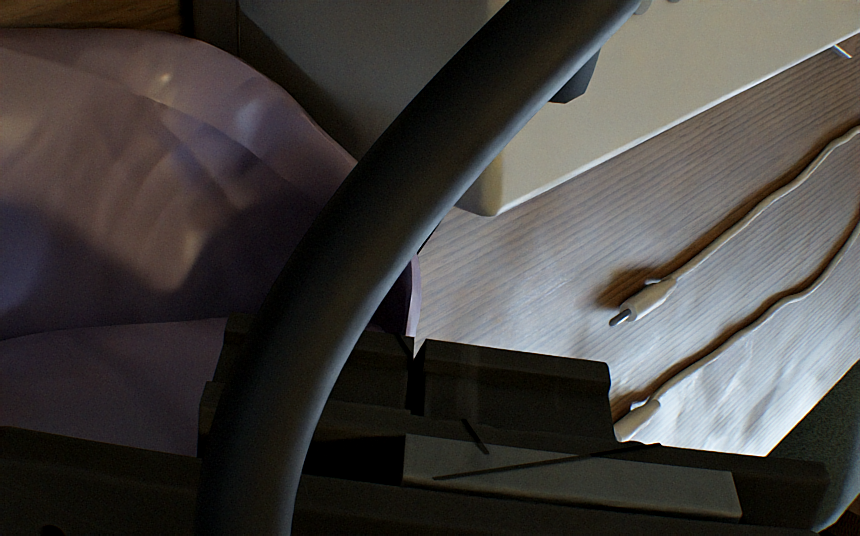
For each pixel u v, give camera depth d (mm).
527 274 464
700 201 564
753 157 597
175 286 288
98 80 256
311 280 77
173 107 274
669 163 527
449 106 78
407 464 141
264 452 77
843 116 685
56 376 222
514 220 446
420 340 424
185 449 220
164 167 279
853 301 810
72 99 250
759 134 595
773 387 730
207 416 146
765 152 608
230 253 293
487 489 140
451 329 436
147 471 133
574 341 510
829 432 1021
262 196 282
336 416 147
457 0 240
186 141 278
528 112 79
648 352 570
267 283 297
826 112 661
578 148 272
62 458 132
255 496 78
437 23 245
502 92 78
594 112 272
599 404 163
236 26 285
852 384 1000
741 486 149
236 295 298
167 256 285
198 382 233
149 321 284
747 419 711
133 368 229
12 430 135
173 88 273
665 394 602
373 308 79
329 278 77
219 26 290
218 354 243
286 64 279
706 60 307
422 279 413
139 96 268
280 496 79
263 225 288
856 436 1035
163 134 276
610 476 144
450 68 79
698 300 597
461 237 423
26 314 257
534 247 462
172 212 284
